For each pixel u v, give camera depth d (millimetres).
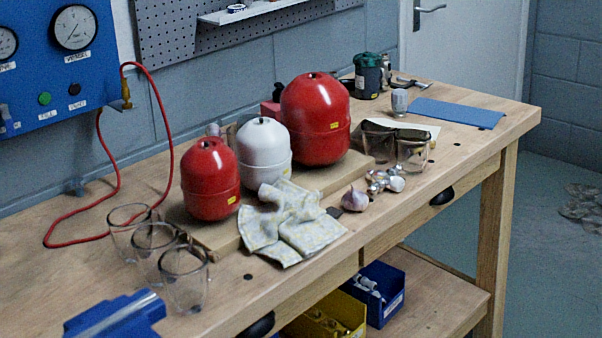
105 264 1206
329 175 1417
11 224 1365
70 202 1437
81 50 1342
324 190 1371
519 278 2361
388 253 2173
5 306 1109
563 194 2887
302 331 1775
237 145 1326
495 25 2810
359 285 1938
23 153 1407
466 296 1943
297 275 1152
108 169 1570
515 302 2241
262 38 1838
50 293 1135
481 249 1931
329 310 1888
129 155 1610
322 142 1386
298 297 1262
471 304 1908
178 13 1586
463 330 1884
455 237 2630
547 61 3088
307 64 1998
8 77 1246
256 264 1175
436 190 1444
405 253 2166
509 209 1871
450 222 2736
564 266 2408
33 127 1304
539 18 3059
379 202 1350
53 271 1196
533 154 3266
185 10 1599
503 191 1814
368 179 1446
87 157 1522
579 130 3059
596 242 2535
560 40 3010
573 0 2911
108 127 1544
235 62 1786
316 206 1304
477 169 1692
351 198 1309
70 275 1181
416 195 1387
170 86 1648
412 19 2351
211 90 1747
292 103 1381
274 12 1816
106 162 1567
